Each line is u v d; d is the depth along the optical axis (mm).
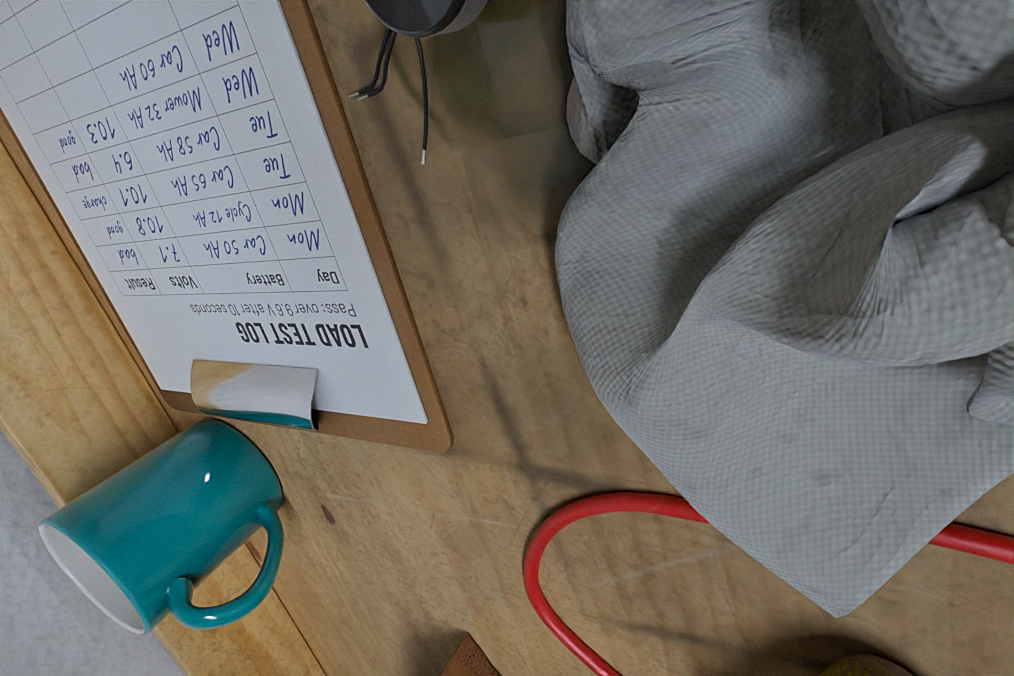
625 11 119
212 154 238
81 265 350
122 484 311
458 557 306
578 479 234
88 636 371
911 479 159
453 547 304
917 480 159
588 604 272
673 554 230
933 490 158
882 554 160
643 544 235
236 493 334
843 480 164
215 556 326
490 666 342
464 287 214
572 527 251
